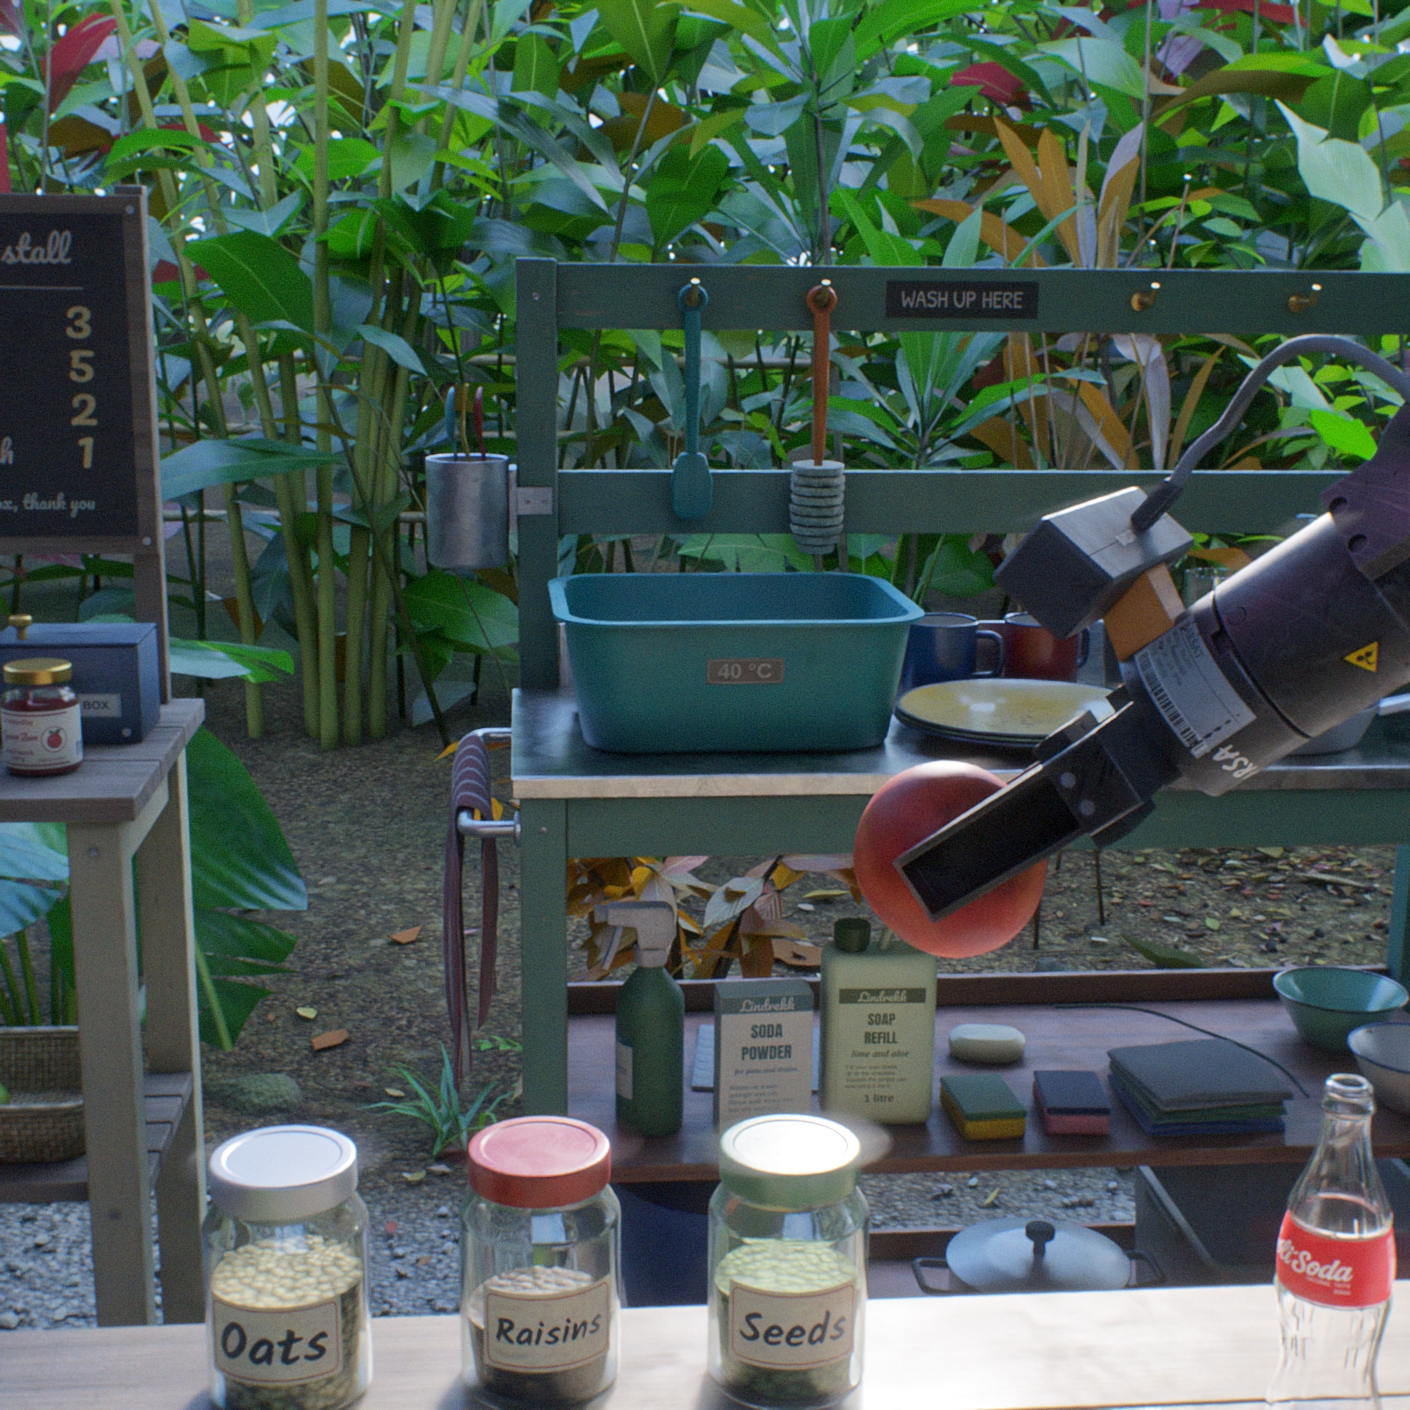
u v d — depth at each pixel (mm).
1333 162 4709
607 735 1956
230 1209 922
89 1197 1975
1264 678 625
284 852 3707
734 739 1963
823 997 2059
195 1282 2358
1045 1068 2232
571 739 2019
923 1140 2047
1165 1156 2033
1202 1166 2424
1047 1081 2118
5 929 3117
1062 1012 2398
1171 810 1956
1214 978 2441
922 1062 2059
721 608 2199
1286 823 1970
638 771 1897
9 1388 970
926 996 2044
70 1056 2240
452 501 2165
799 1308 942
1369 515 603
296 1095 3688
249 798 3709
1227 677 630
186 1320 2368
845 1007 2041
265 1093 3651
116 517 2183
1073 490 2284
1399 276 2257
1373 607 608
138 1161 1973
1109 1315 1048
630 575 2186
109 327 2138
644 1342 1017
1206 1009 2413
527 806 1890
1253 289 2245
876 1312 1048
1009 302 2224
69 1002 3809
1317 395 4277
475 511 2168
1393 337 5427
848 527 2270
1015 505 2281
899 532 2276
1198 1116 2059
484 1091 3620
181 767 2240
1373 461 609
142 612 2220
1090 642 2318
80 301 2130
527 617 2239
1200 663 635
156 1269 3061
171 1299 2360
